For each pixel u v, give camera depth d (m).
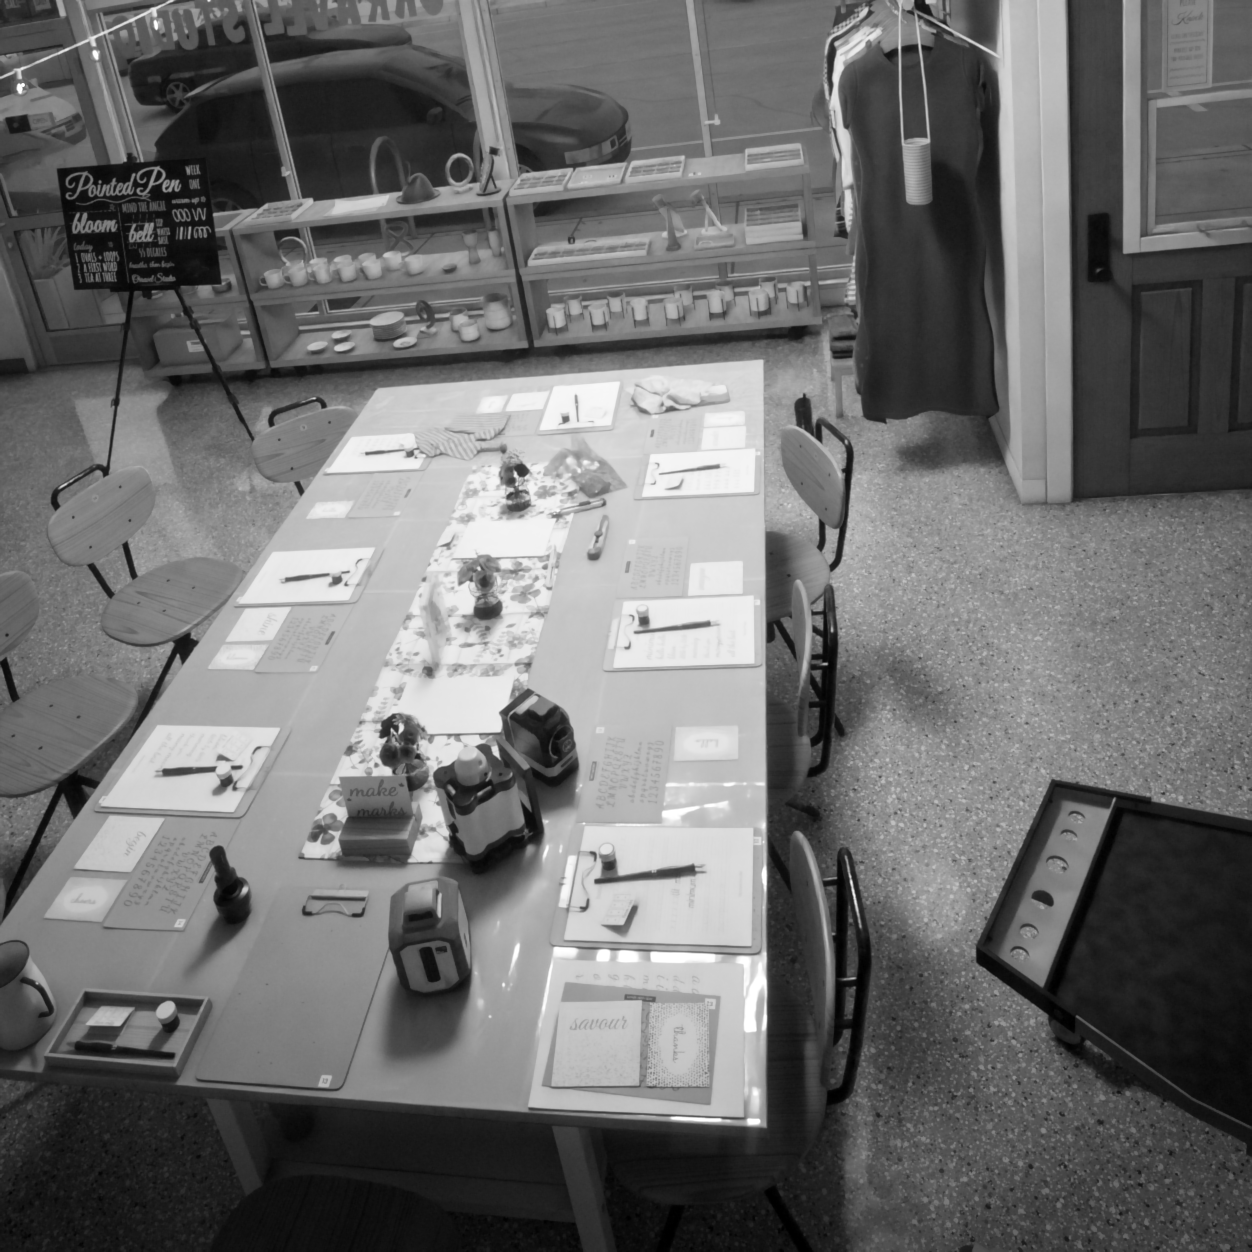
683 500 2.959
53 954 1.881
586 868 1.882
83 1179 2.226
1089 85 3.432
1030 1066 2.151
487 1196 1.853
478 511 3.070
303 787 2.174
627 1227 1.999
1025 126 3.505
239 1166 1.915
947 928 2.463
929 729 3.033
